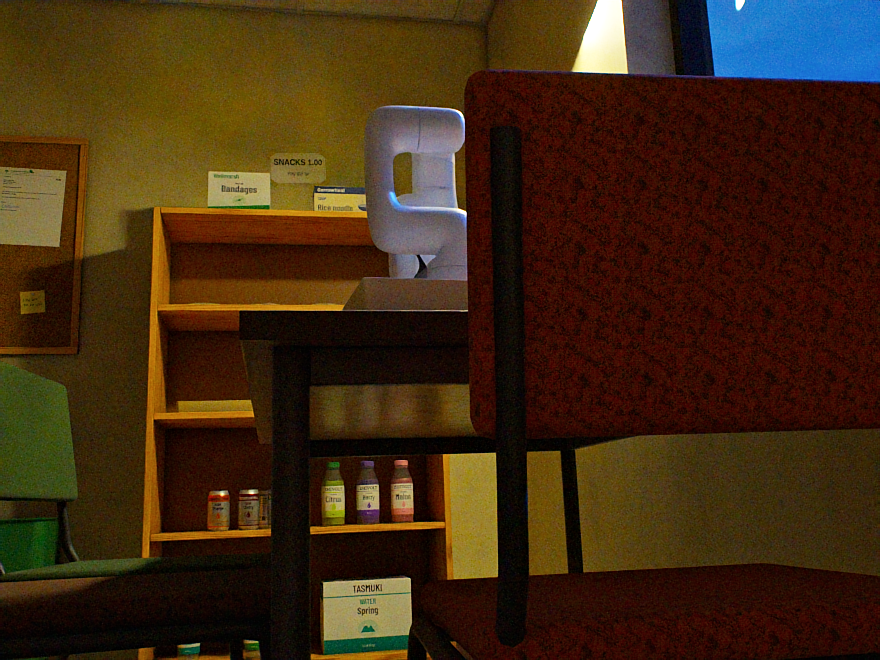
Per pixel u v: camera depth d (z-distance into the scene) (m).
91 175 3.206
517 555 0.594
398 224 1.464
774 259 0.642
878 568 1.269
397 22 3.573
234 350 3.160
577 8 2.540
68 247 3.125
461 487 3.217
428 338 0.915
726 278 0.636
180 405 2.811
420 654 0.960
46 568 1.635
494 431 0.609
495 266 0.610
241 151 3.332
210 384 3.119
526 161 0.620
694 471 1.824
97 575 1.530
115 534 2.962
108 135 3.249
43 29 3.289
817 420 0.642
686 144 0.638
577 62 2.538
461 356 0.961
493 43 3.513
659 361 0.625
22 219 3.115
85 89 3.270
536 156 0.621
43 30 3.288
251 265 3.238
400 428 1.911
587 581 0.909
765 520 1.561
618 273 0.625
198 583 1.102
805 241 0.647
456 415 1.689
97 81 3.285
